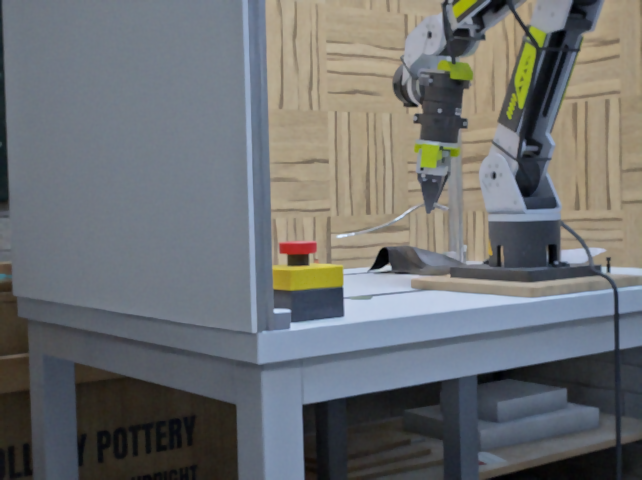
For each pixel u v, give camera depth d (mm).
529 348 1207
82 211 1243
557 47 1325
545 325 1224
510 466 2319
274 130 1700
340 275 1068
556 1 1256
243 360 985
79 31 1229
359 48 1807
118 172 1163
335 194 1779
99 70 1190
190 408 1786
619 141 1655
